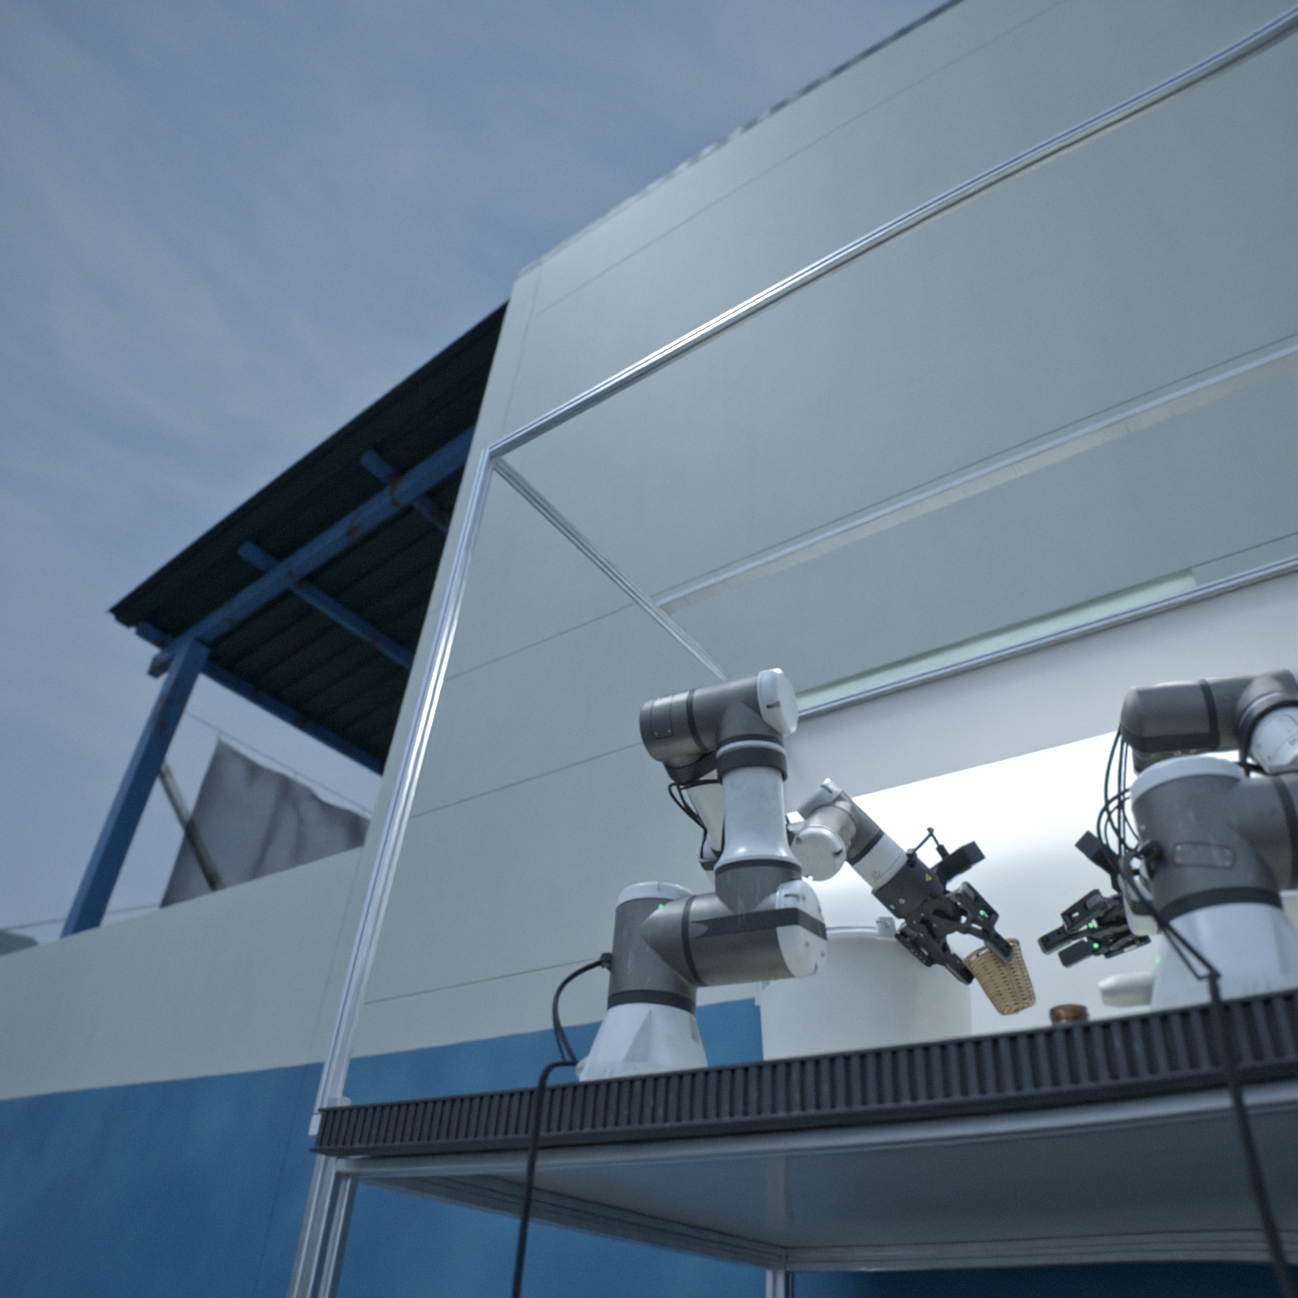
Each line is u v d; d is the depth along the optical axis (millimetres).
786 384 3268
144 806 5738
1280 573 1821
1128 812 1764
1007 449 2534
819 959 942
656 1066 887
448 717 3400
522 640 3386
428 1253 2259
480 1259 2169
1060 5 3549
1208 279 2434
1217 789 738
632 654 2990
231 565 6340
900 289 3174
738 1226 1453
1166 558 2099
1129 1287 1461
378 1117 971
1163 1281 1441
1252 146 2586
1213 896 694
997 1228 1361
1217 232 2498
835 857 1127
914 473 2687
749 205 4114
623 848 2580
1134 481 2252
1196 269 2476
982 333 2828
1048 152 1229
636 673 2930
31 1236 3237
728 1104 761
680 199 4557
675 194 4621
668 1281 1895
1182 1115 620
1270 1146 861
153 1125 3160
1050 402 2533
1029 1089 641
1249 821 716
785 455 3067
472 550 1577
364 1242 2386
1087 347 2558
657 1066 888
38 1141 3534
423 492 6072
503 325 5013
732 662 2711
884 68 4082
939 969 1290
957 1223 1328
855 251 1359
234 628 6779
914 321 3043
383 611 6746
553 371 4380
